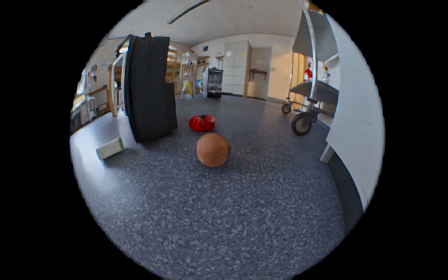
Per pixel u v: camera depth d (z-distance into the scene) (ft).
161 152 0.727
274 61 6.210
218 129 1.282
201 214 0.344
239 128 1.373
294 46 1.640
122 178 0.350
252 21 3.921
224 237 0.244
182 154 0.750
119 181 0.314
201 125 1.081
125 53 0.798
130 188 0.325
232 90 9.043
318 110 0.931
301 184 0.498
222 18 3.858
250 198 0.449
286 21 2.435
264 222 0.307
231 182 0.553
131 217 0.170
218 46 8.526
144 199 0.314
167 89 0.765
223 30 6.066
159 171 0.537
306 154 0.846
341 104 0.382
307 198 0.379
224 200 0.435
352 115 0.242
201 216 0.334
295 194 0.434
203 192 0.467
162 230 0.204
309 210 0.295
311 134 1.478
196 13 2.730
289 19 2.011
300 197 0.403
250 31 5.773
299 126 1.261
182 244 0.174
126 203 0.221
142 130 0.697
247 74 8.290
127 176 0.389
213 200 0.428
